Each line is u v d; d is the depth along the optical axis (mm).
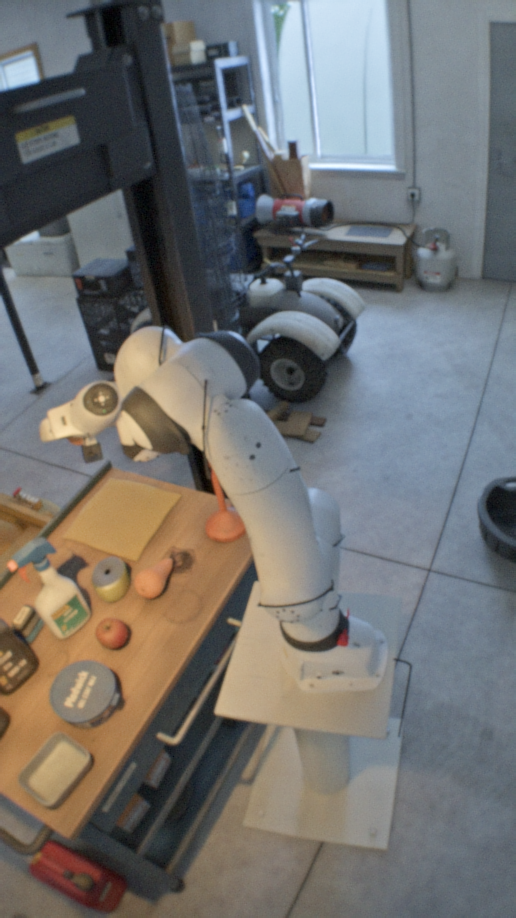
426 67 3471
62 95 661
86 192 982
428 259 4033
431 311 3980
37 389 3715
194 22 3880
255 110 4154
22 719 1036
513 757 1612
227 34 3860
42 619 1215
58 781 927
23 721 1032
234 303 2863
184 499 1502
